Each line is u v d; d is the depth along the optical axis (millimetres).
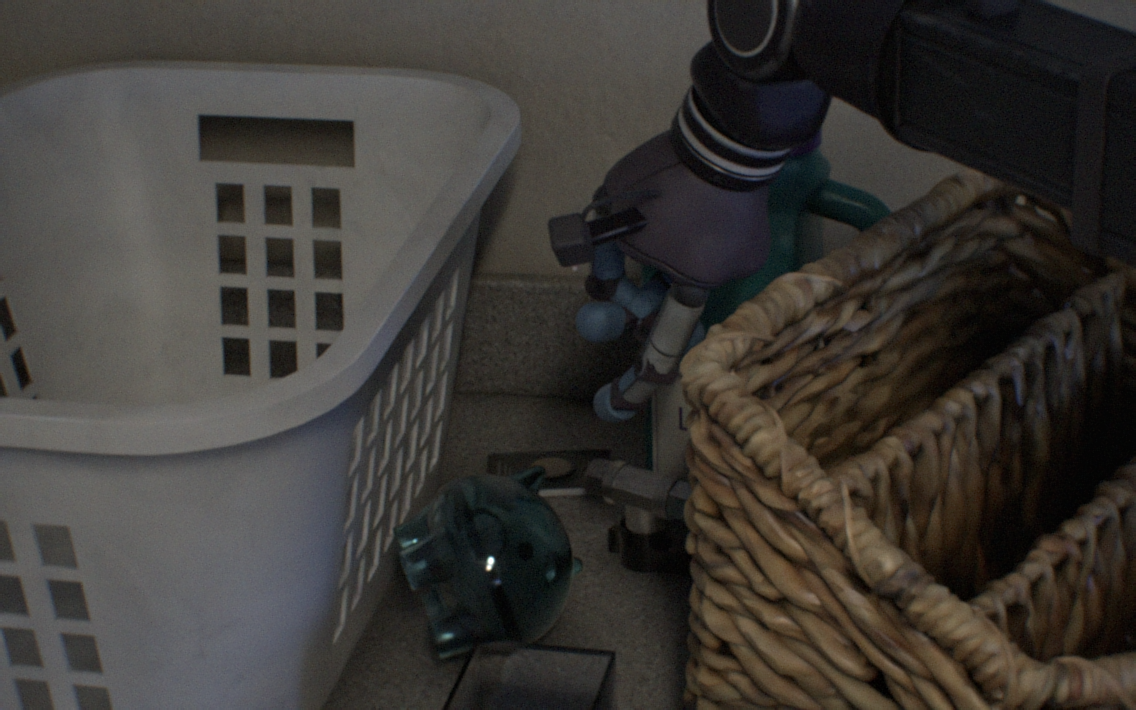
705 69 1155
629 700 1351
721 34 1132
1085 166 940
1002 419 1288
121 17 1646
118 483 1172
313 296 1627
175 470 1166
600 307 1246
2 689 1275
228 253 1712
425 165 1577
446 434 1557
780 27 1096
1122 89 914
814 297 1229
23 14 1657
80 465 1170
